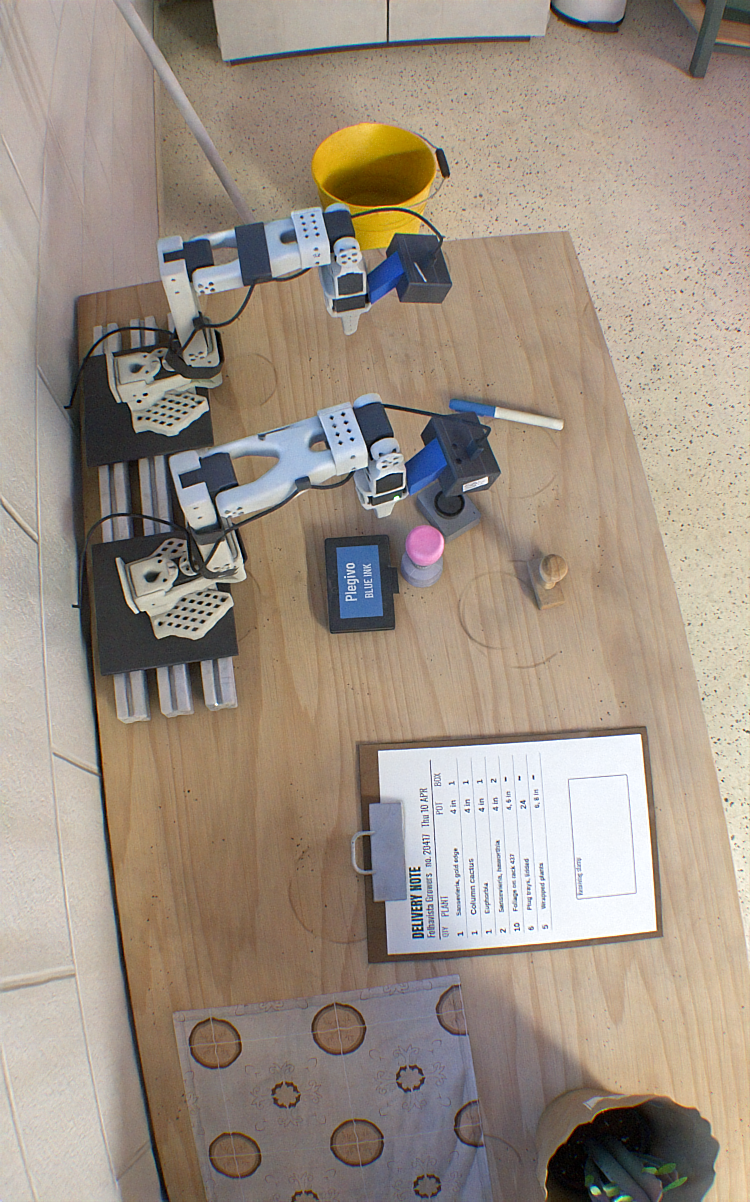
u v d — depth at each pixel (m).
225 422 1.121
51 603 0.929
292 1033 0.917
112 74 1.625
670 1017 0.912
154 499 1.065
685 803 0.981
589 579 1.057
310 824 0.982
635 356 2.119
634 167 2.300
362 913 0.954
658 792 0.985
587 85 2.402
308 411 1.123
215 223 2.248
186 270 0.862
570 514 1.080
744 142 2.346
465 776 0.991
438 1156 0.874
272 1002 0.927
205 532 0.820
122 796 0.993
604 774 0.988
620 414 1.118
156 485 1.065
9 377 0.872
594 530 1.074
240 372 1.141
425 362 1.141
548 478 1.093
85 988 0.809
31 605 0.862
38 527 0.919
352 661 1.033
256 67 2.430
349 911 0.955
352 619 1.030
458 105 2.368
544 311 1.162
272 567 1.066
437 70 2.415
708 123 2.365
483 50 2.446
